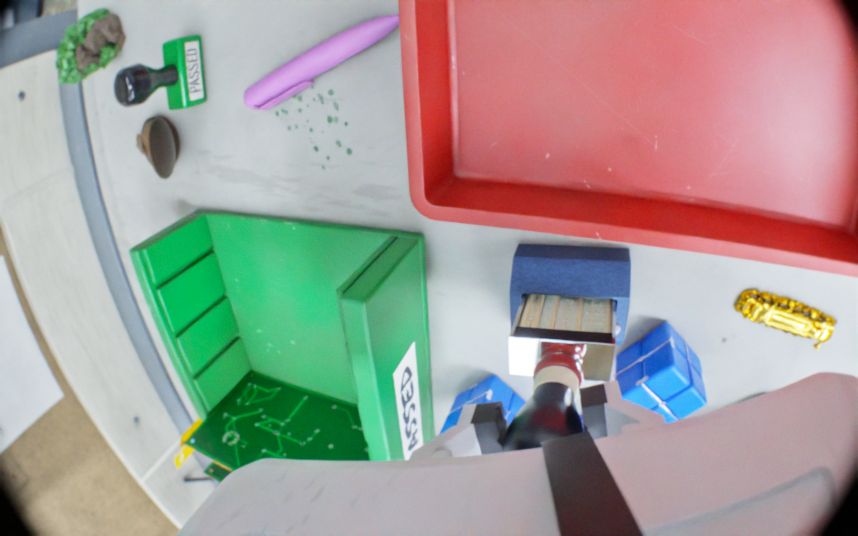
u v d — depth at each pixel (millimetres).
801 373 196
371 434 233
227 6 225
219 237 305
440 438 139
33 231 323
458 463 109
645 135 180
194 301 297
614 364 244
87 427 422
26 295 336
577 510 68
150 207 339
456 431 141
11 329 315
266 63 235
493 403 155
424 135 181
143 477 475
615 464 88
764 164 161
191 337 296
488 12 180
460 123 210
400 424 249
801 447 61
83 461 404
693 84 160
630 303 224
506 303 252
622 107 179
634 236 163
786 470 58
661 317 220
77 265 388
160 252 262
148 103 286
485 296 255
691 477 73
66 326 374
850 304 164
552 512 80
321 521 94
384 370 218
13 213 293
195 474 583
